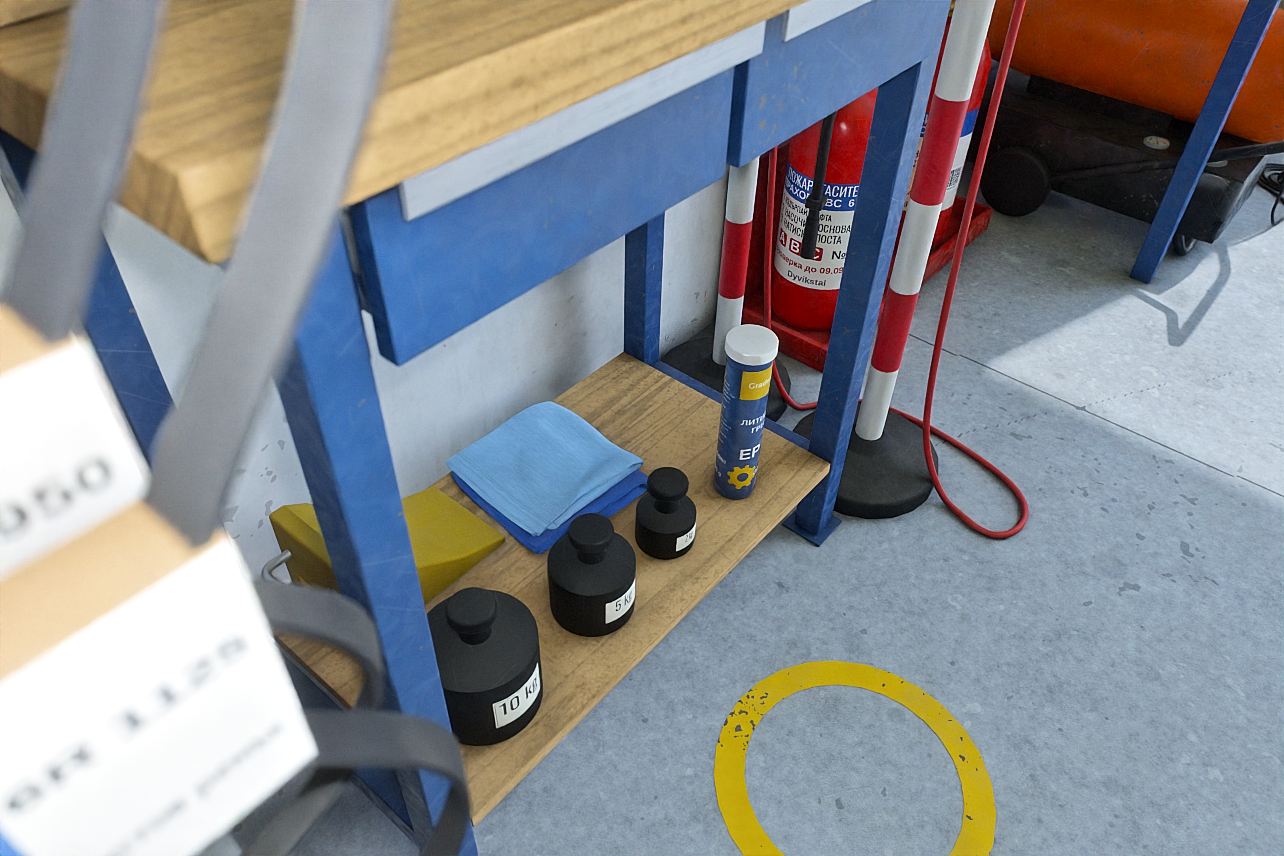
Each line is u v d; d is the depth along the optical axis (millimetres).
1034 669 1200
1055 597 1286
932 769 1095
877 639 1228
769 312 1442
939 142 1092
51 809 180
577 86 469
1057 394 1609
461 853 897
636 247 1288
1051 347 1708
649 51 500
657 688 1165
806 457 1261
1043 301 1818
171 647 184
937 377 1636
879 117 953
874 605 1268
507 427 1262
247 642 201
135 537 182
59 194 167
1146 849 1032
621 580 998
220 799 220
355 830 1025
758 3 558
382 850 1010
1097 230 2024
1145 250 1840
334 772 326
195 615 185
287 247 169
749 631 1232
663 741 1113
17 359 168
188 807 212
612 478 1190
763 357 1043
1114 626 1252
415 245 488
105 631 170
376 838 1020
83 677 171
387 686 685
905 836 1036
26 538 182
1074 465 1480
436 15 453
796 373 1634
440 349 1197
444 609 930
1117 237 2004
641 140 596
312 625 268
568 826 1035
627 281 1336
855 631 1236
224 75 394
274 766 230
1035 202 1998
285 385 509
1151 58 1823
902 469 1400
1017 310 1793
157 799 203
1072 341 1724
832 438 1230
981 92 1716
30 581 174
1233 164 1821
